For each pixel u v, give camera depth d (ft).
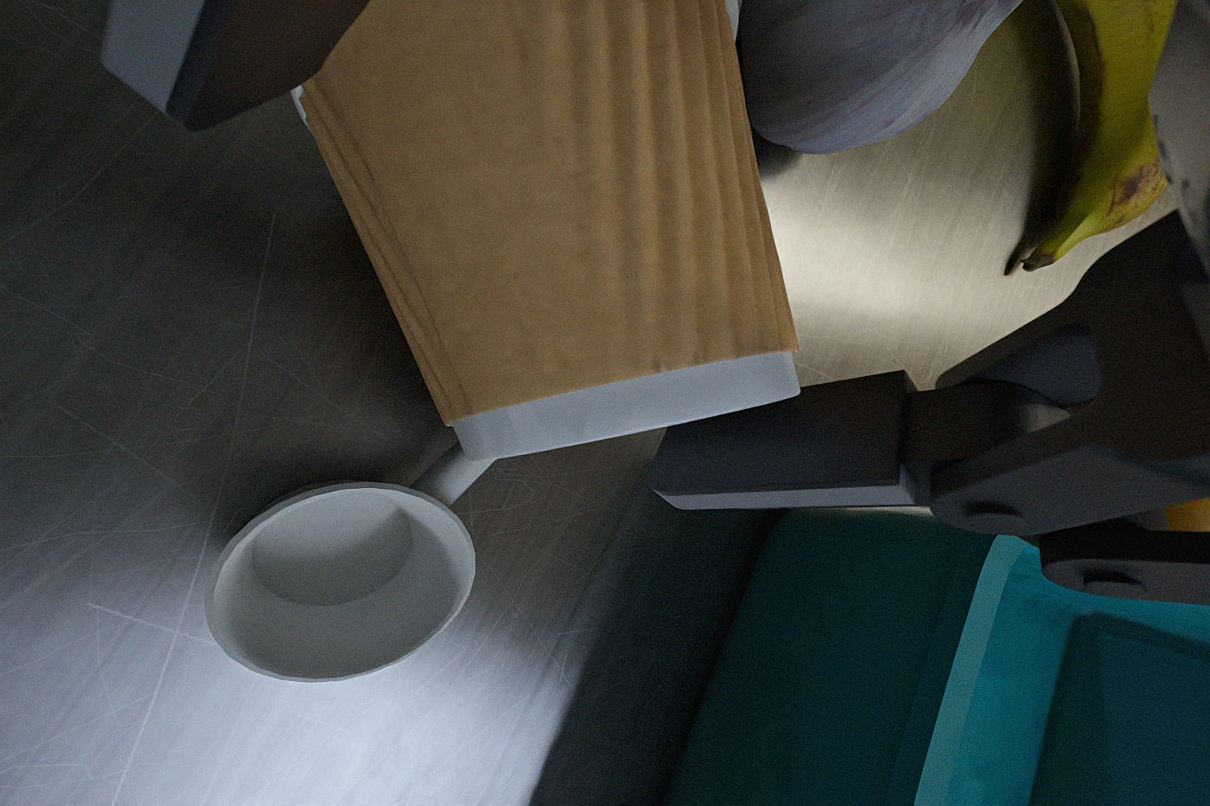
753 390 0.207
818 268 0.535
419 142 0.194
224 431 0.309
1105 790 0.755
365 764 0.358
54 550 0.278
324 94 0.218
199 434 0.303
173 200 0.292
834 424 0.252
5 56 0.262
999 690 0.728
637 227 0.188
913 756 0.315
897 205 0.588
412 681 0.369
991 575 0.335
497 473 0.389
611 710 0.449
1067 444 0.168
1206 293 0.167
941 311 0.640
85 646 0.287
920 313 0.620
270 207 0.312
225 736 0.319
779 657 0.437
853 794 0.352
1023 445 0.184
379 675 0.358
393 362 0.350
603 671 0.443
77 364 0.278
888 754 0.345
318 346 0.329
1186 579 0.204
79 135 0.274
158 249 0.290
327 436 0.334
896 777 0.317
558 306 0.190
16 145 0.264
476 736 0.393
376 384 0.346
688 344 0.193
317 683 0.340
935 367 0.641
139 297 0.287
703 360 0.197
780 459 0.255
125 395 0.287
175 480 0.299
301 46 0.180
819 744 0.381
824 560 0.444
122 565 0.291
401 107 0.193
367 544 0.337
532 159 0.185
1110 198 0.689
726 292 0.201
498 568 0.394
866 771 0.351
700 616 0.489
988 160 0.664
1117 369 0.167
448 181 0.193
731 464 0.271
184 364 0.298
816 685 0.402
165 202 0.290
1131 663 0.784
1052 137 0.729
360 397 0.342
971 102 0.638
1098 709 0.787
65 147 0.272
